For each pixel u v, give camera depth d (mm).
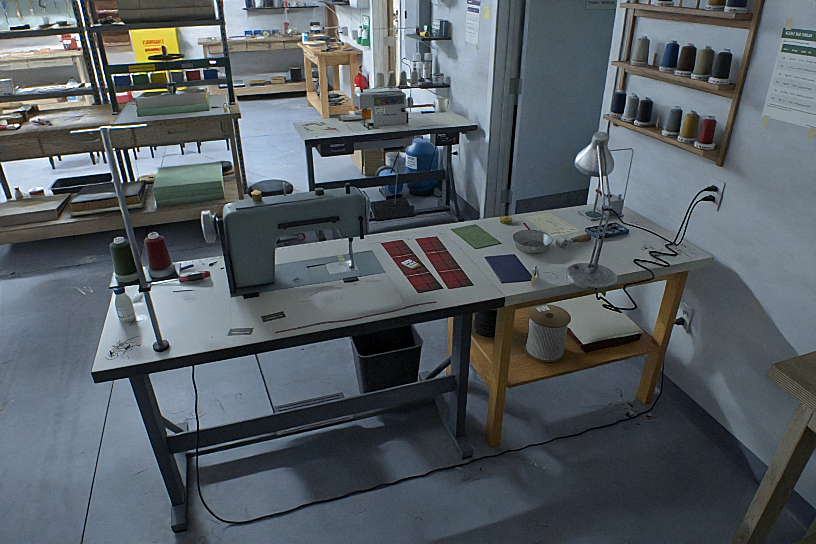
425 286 1800
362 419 2321
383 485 2017
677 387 2346
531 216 2318
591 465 2092
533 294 1782
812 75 1571
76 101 7416
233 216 1664
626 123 2267
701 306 2151
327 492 1988
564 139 3853
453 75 4115
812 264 1674
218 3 3969
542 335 2112
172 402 2406
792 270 1745
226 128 3723
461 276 1859
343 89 7911
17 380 2523
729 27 1818
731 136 1890
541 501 1949
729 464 2080
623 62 2248
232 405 2393
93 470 2060
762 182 1802
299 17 8374
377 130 3599
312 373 2590
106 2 7439
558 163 3928
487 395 2452
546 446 2182
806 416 1204
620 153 2473
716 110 1932
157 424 1693
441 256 1990
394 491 1993
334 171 5234
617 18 2320
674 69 2019
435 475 2057
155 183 3891
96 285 3323
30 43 7374
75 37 7267
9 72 7447
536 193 3971
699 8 1910
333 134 3514
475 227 2215
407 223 4139
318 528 1854
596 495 1968
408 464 2105
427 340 2823
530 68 3486
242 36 7945
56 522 1850
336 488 2004
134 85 4045
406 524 1869
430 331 2894
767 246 1822
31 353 2711
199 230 4041
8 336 2840
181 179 3961
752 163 1827
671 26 2061
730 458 2105
